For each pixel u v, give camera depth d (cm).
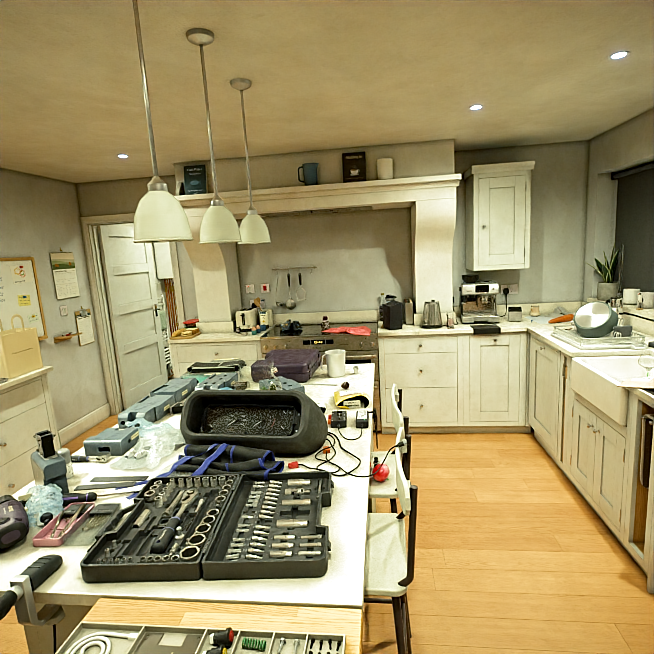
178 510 120.5
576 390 261.8
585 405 256.8
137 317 509.1
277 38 164.4
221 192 356.0
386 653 178.2
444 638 183.4
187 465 140.7
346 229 412.4
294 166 359.1
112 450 161.2
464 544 239.5
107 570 96.9
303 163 357.9
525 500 276.2
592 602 196.9
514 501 275.9
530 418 355.9
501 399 364.9
